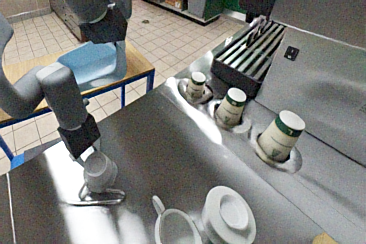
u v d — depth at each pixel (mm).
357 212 350
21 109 329
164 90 762
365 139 418
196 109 662
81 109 392
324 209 362
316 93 496
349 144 448
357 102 420
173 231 347
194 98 709
